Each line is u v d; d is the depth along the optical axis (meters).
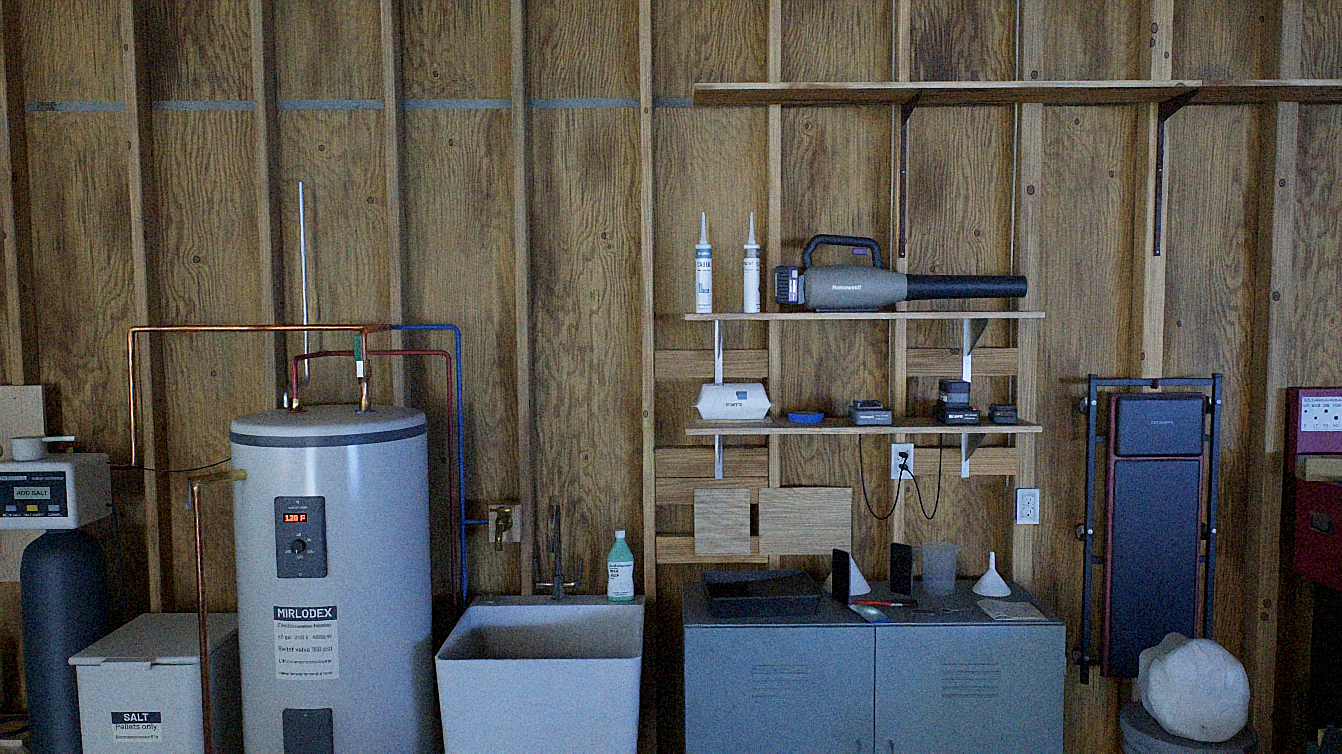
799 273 3.327
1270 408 3.277
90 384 3.350
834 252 3.322
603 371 3.351
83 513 3.004
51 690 3.020
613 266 3.323
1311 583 3.416
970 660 2.869
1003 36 3.268
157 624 3.147
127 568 3.400
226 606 3.411
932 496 3.388
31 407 3.247
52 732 3.030
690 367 3.262
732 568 3.406
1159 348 3.261
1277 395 3.274
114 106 3.275
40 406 3.247
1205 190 3.309
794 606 2.943
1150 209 3.225
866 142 3.293
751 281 3.125
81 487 2.994
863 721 2.883
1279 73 3.195
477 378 3.352
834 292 3.039
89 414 3.358
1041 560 3.407
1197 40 3.270
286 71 3.270
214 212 3.306
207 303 3.329
